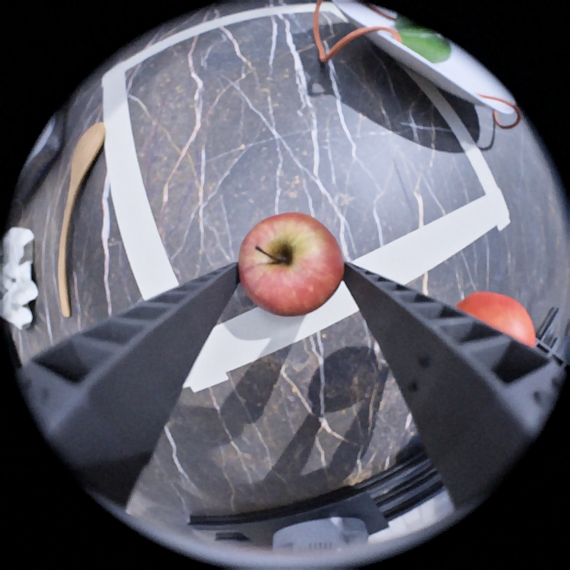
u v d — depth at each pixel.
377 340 0.069
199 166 0.149
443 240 0.163
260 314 0.157
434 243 0.163
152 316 0.054
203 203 0.151
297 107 0.151
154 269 0.151
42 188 0.133
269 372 0.160
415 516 1.108
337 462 0.168
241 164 0.151
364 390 0.165
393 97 0.155
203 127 0.147
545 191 0.176
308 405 0.163
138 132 0.142
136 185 0.146
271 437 0.163
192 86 0.143
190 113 0.145
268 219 0.106
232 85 0.146
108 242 0.147
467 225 0.164
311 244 0.096
